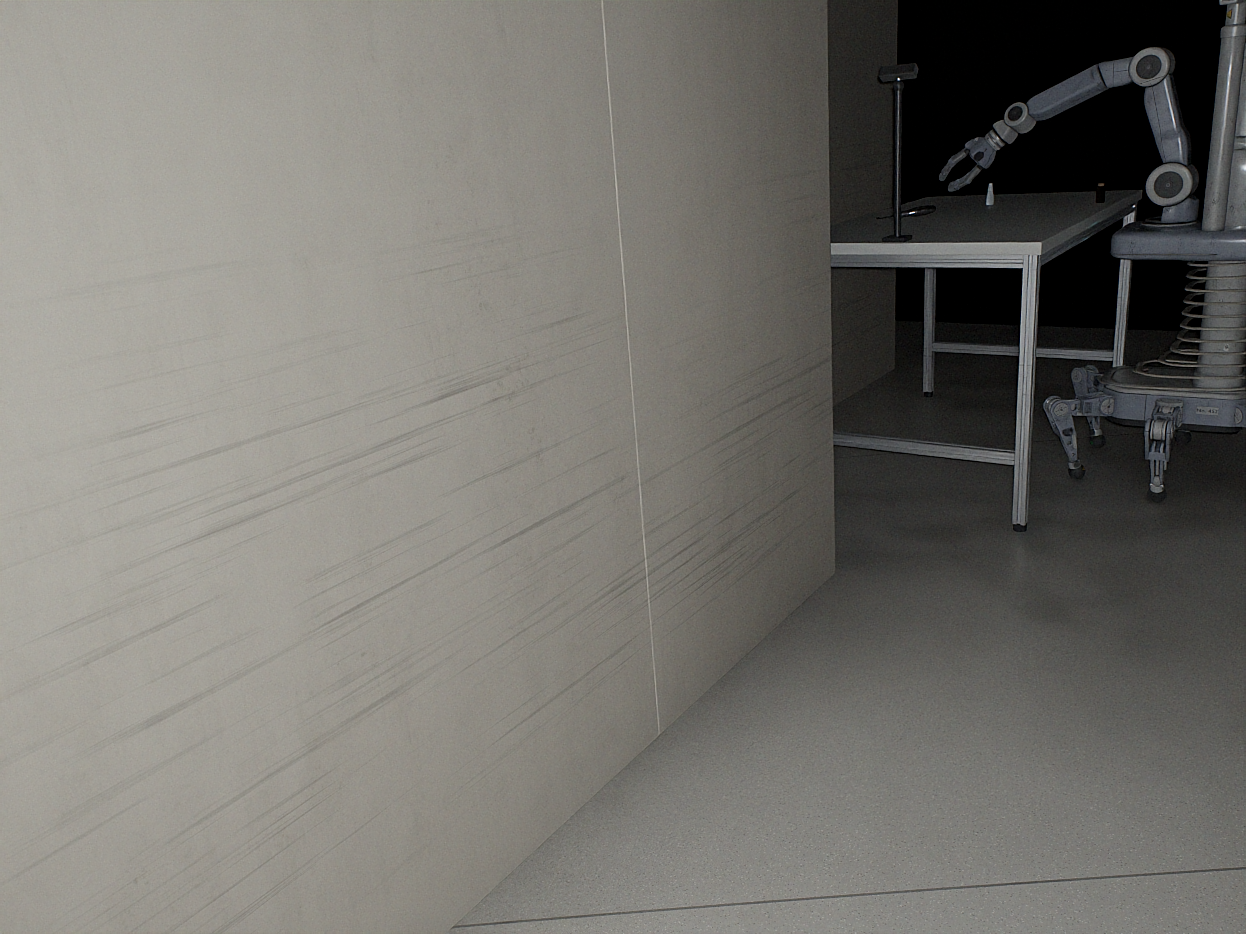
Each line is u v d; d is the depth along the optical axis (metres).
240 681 1.179
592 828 1.722
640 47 1.661
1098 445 3.294
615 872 1.617
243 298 1.124
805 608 2.416
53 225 0.955
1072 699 1.975
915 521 2.862
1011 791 1.731
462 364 1.412
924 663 2.140
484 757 1.550
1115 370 3.110
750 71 1.955
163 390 1.061
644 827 1.714
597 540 1.724
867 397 4.104
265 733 1.216
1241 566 2.451
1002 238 2.597
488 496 1.487
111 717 1.058
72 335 0.980
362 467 1.288
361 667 1.327
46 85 0.937
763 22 1.973
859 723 1.952
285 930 1.277
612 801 1.786
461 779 1.513
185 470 1.092
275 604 1.206
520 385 1.517
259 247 1.133
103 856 1.070
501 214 1.441
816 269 2.293
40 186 0.942
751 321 2.075
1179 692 1.971
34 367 0.956
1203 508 2.794
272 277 1.151
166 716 1.108
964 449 2.755
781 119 2.077
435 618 1.427
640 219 1.717
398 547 1.355
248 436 1.149
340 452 1.257
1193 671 2.037
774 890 1.554
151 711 1.093
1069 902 1.489
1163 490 2.831
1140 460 3.182
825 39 2.195
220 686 1.158
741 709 2.028
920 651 2.188
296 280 1.177
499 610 1.538
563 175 1.541
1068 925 1.449
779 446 2.246
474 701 1.516
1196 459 3.152
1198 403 2.841
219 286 1.099
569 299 1.587
